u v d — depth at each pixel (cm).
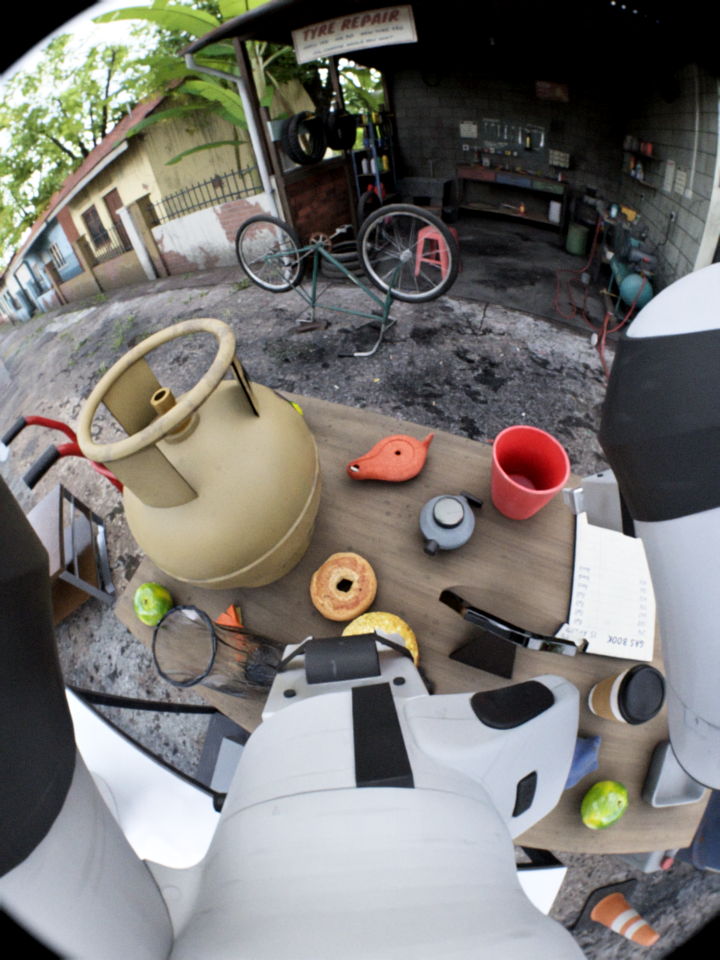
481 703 9.7
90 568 144.6
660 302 5.2
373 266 296.6
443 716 9.1
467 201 385.7
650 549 7.0
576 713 9.0
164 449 31.9
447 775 6.6
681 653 6.1
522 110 232.9
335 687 14.9
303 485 36.3
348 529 49.9
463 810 5.4
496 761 7.5
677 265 142.7
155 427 22.5
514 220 388.8
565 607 39.2
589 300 245.9
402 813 5.1
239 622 43.9
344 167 283.1
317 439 59.7
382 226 317.9
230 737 95.4
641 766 24.8
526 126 252.0
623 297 193.7
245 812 5.4
